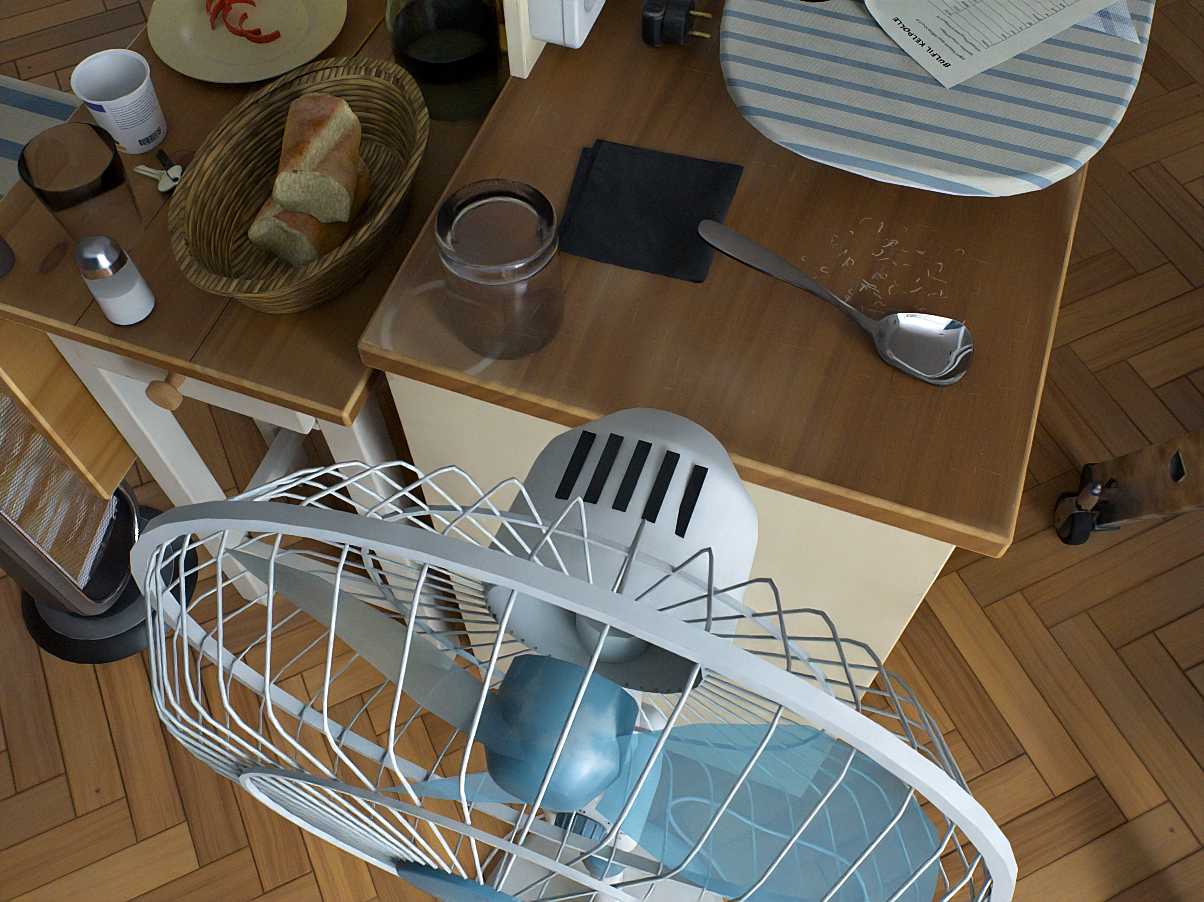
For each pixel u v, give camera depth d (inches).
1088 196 76.76
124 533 60.24
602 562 17.94
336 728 24.00
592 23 34.77
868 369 29.66
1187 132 79.61
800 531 31.27
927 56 30.50
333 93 38.29
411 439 35.13
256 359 35.35
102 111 37.85
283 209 35.81
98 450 48.67
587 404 29.22
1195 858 55.26
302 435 61.01
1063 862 55.23
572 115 34.48
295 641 61.44
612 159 33.31
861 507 28.11
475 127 40.30
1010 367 29.63
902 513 27.68
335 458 41.32
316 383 34.87
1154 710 58.95
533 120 34.40
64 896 55.03
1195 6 86.17
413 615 12.82
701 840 12.74
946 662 60.38
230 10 43.03
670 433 19.68
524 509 19.34
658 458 19.07
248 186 37.78
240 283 33.13
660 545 18.29
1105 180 77.47
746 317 30.56
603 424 19.86
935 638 61.06
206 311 36.31
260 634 61.67
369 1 43.76
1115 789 56.95
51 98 82.52
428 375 30.25
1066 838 55.79
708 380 29.55
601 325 30.49
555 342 30.23
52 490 55.91
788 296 30.90
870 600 33.32
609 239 31.78
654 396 29.32
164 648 15.85
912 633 61.22
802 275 29.13
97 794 57.46
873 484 27.94
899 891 13.98
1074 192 32.65
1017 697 59.38
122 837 56.38
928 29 31.03
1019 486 27.87
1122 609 61.77
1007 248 31.65
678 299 30.90
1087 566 63.08
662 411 20.61
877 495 27.78
